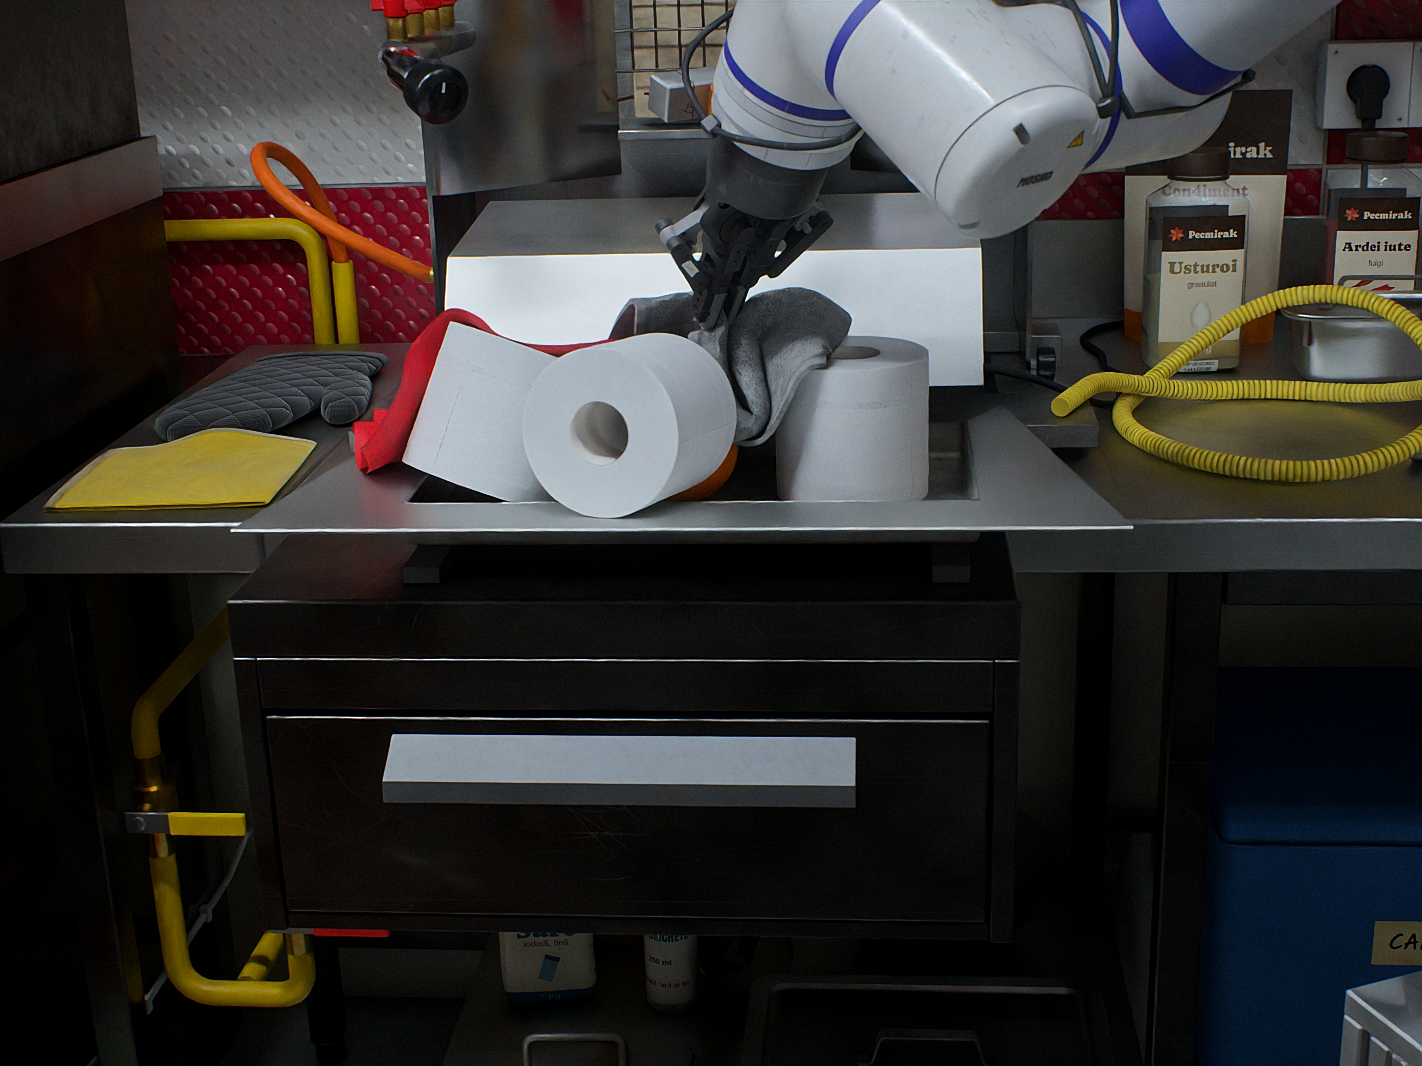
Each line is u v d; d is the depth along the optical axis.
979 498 1.230
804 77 1.104
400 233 1.978
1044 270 1.926
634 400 1.165
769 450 1.430
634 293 1.418
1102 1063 1.647
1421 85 1.803
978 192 1.009
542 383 1.186
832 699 1.200
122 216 1.699
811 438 1.287
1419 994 1.067
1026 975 1.910
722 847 1.237
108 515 1.398
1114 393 1.642
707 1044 1.813
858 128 1.079
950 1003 1.754
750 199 1.194
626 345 1.185
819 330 1.292
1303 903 1.526
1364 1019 1.062
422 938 2.088
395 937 2.091
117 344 1.688
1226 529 1.307
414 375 1.287
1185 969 1.442
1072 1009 1.738
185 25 1.930
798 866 1.237
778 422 1.274
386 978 2.274
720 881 1.245
